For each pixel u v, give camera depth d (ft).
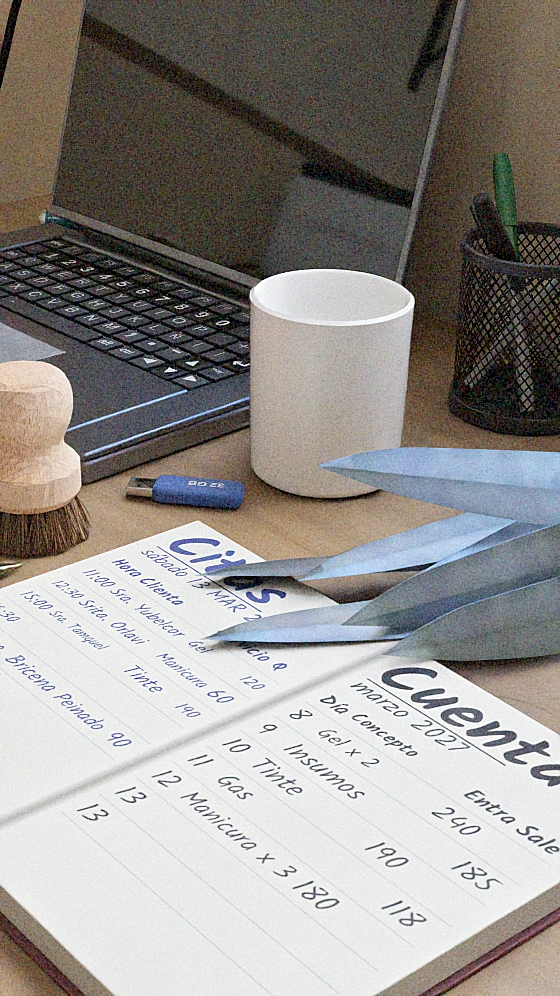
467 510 2.335
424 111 3.061
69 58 4.302
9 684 2.095
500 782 1.937
